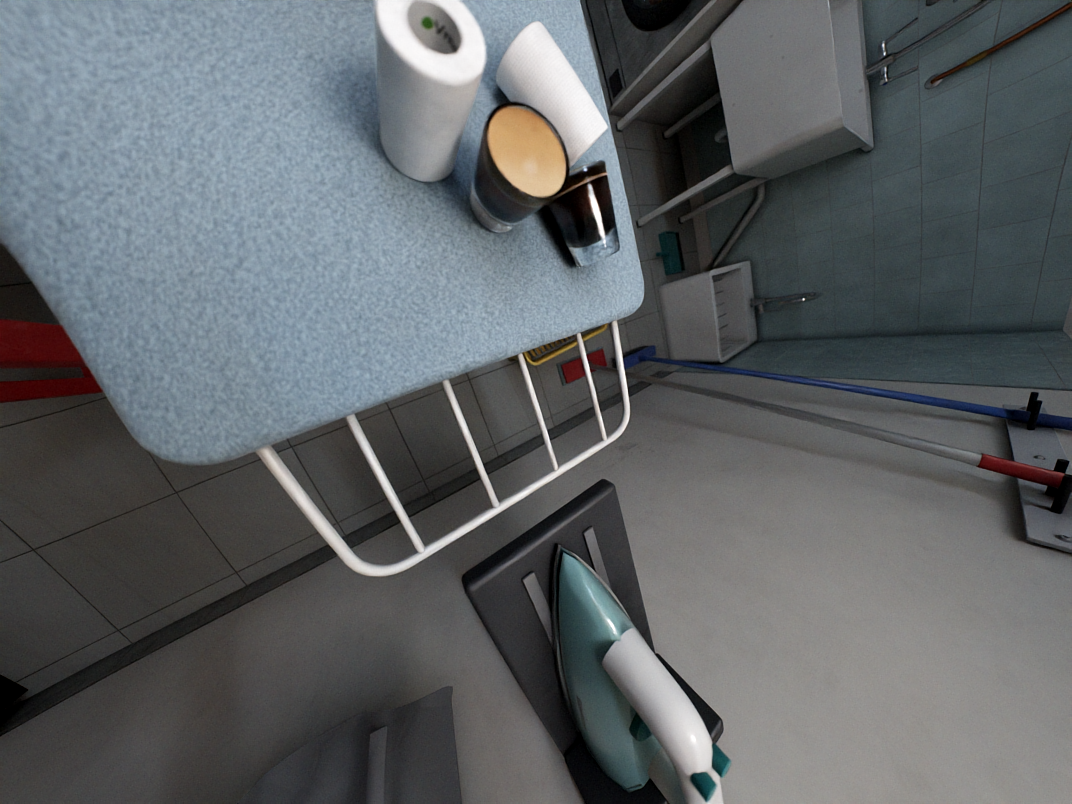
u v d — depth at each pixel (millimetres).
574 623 218
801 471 600
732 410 958
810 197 1189
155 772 347
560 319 223
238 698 434
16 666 516
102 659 577
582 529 257
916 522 408
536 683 247
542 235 208
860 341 1174
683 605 419
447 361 181
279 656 504
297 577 737
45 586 528
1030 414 457
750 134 886
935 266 945
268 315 131
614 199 241
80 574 556
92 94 90
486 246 186
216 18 104
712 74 1136
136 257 103
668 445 871
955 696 233
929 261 954
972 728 214
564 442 1107
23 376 493
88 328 97
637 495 696
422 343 171
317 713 391
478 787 281
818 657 305
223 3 105
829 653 305
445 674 413
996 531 349
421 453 985
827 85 678
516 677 236
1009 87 675
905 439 470
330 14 126
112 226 98
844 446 627
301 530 811
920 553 365
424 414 978
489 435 1116
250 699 429
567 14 199
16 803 362
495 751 310
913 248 979
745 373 965
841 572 385
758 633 352
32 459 508
